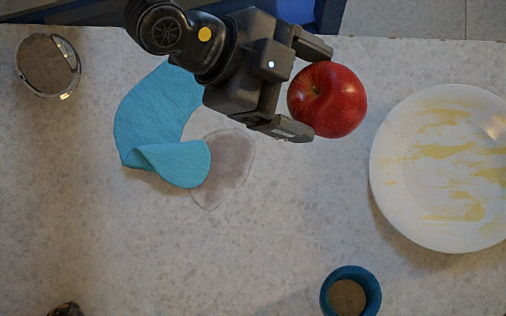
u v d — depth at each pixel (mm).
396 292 1357
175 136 1386
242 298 1357
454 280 1359
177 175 1370
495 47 1404
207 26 1060
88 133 1390
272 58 1072
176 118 1390
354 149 1385
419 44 1405
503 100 1374
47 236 1371
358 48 1405
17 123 1393
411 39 1407
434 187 1370
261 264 1364
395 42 1406
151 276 1362
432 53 1403
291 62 1085
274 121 1103
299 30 1127
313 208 1374
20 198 1378
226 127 1390
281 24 1108
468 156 1375
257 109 1088
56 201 1377
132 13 1046
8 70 1403
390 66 1401
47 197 1378
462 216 1364
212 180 1380
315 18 1958
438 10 2189
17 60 1383
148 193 1378
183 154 1373
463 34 2181
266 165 1383
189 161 1375
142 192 1378
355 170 1381
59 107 1396
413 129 1378
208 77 1085
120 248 1368
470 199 1367
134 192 1378
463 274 1360
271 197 1376
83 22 1874
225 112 1112
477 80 1398
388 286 1359
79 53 1406
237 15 1105
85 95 1398
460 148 1377
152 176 1381
